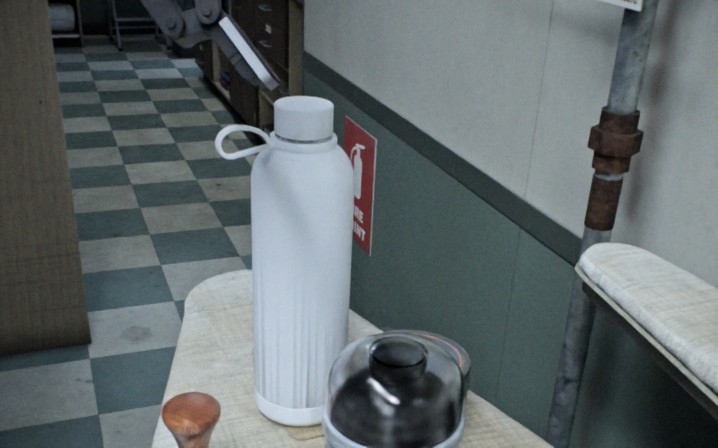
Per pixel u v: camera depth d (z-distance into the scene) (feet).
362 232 5.079
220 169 13.478
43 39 7.029
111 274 9.907
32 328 8.177
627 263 2.201
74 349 8.367
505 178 3.400
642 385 2.741
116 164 13.453
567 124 2.946
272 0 12.183
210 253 10.572
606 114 2.391
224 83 16.879
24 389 7.703
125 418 7.380
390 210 4.628
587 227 2.569
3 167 7.385
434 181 4.042
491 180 3.496
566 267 3.069
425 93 4.008
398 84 4.298
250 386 2.597
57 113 7.342
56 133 7.416
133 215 11.571
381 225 4.789
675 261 2.515
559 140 3.005
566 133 2.959
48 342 8.306
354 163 5.053
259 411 2.481
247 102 14.535
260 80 1.368
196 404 1.983
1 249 7.712
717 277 2.361
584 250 2.600
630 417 2.824
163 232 11.095
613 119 2.379
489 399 3.793
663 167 2.511
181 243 10.804
